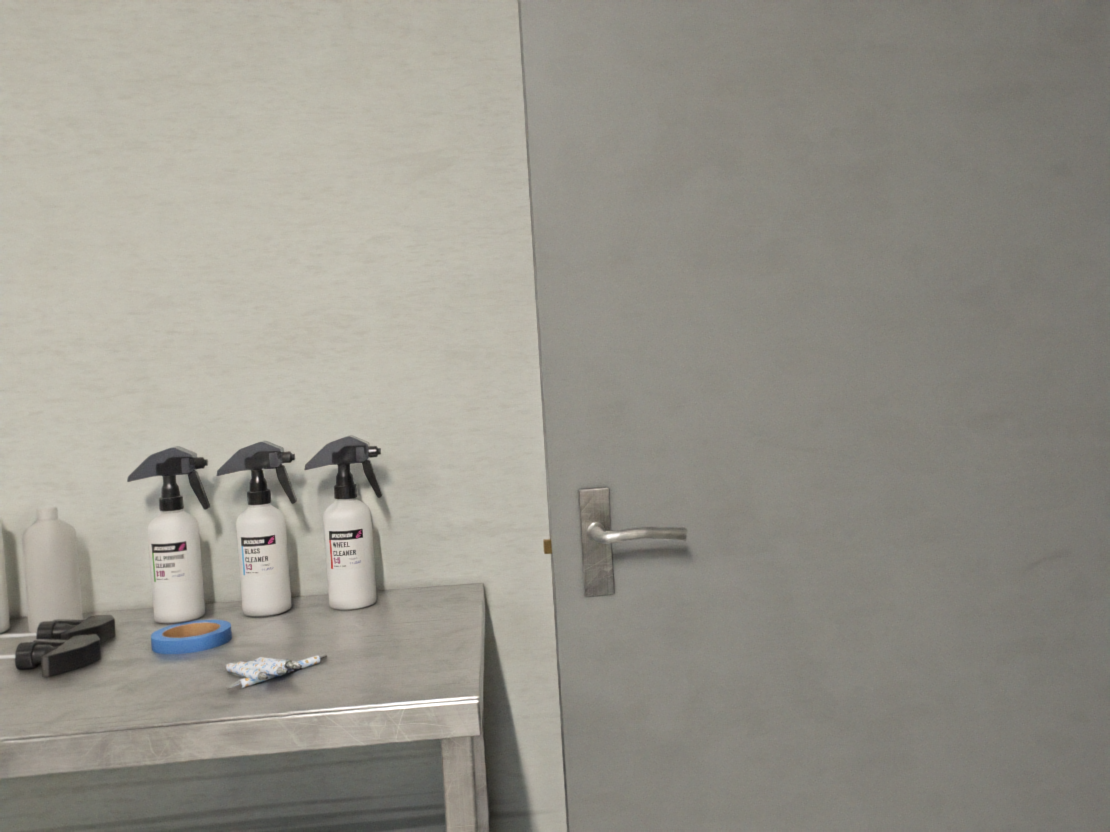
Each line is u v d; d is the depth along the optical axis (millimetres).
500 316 1698
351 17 1657
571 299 1439
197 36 1644
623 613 1470
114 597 1685
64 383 1661
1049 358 1510
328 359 1685
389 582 1711
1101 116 1498
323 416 1689
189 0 1640
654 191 1442
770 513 1483
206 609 1649
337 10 1655
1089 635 1539
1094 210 1505
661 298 1451
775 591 1490
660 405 1459
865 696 1511
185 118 1650
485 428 1707
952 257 1488
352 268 1679
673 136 1440
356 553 1582
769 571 1487
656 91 1435
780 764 1505
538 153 1423
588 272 1439
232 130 1655
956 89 1475
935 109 1474
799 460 1483
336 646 1394
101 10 1633
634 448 1459
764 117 1451
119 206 1651
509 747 1740
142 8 1636
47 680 1326
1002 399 1507
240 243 1666
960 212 1486
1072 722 1544
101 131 1643
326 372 1686
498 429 1708
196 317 1668
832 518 1492
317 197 1669
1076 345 1513
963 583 1517
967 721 1528
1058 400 1515
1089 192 1502
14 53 1629
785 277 1466
